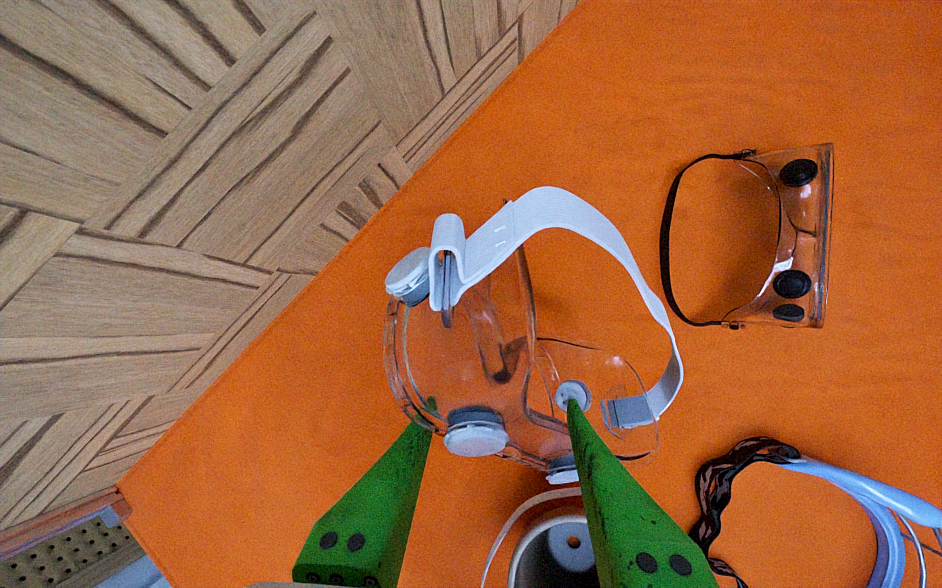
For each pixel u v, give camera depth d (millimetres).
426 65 310
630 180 405
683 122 404
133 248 231
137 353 303
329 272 434
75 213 191
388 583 101
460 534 394
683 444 377
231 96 207
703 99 403
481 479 396
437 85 341
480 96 416
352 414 417
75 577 638
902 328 364
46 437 296
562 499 386
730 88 401
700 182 397
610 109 414
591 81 419
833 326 371
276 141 252
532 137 421
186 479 432
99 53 153
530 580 324
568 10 422
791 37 399
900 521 351
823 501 359
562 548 374
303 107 249
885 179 377
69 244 200
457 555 392
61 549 658
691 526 370
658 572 88
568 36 426
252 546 417
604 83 417
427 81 326
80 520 401
